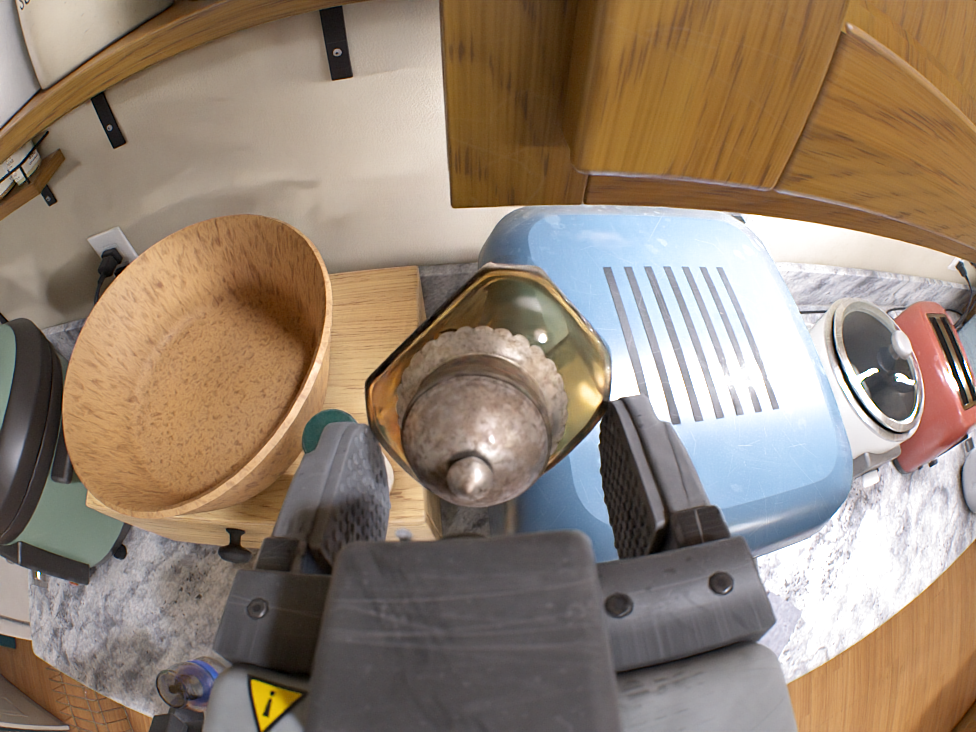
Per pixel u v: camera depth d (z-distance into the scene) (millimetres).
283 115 359
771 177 87
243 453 342
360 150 414
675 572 63
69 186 335
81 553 376
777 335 279
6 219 319
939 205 83
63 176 319
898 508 488
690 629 54
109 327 325
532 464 89
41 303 487
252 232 362
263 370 382
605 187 117
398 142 412
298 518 90
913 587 410
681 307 288
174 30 119
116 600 422
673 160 85
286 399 366
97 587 425
